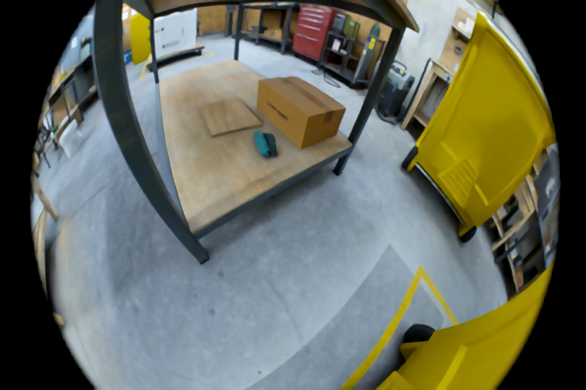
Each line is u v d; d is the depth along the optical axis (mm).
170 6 422
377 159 1116
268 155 561
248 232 646
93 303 223
